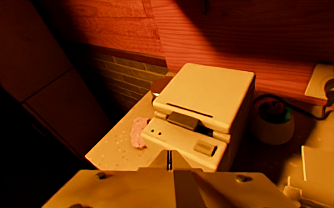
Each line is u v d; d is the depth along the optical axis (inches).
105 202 3.37
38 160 67.15
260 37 14.99
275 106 13.62
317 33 12.58
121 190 3.75
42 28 37.22
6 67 34.44
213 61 19.49
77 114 48.89
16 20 33.66
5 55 33.84
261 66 16.63
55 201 3.39
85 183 4.01
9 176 64.92
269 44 14.94
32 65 37.66
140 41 25.62
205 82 13.25
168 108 12.36
